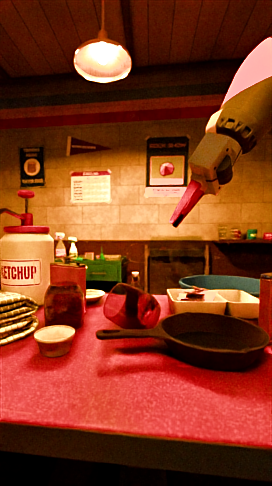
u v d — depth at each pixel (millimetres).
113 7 1808
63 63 2396
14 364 353
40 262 628
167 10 1833
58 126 2666
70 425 240
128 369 339
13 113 2717
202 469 223
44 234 650
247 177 2468
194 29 2003
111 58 1562
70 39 2103
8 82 2656
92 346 409
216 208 2526
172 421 244
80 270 551
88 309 614
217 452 221
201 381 311
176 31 2023
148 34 2052
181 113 2502
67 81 2620
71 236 2737
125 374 327
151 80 2515
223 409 261
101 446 234
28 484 477
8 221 2816
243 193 2484
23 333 442
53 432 239
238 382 309
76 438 237
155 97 2522
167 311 596
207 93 2458
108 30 2011
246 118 467
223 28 1994
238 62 2362
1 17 1889
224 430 233
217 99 2451
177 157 2536
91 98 2602
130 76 2537
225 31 2024
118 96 2566
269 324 408
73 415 253
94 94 2595
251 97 463
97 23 1945
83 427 238
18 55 2289
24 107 2697
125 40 2089
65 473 496
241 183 2479
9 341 420
